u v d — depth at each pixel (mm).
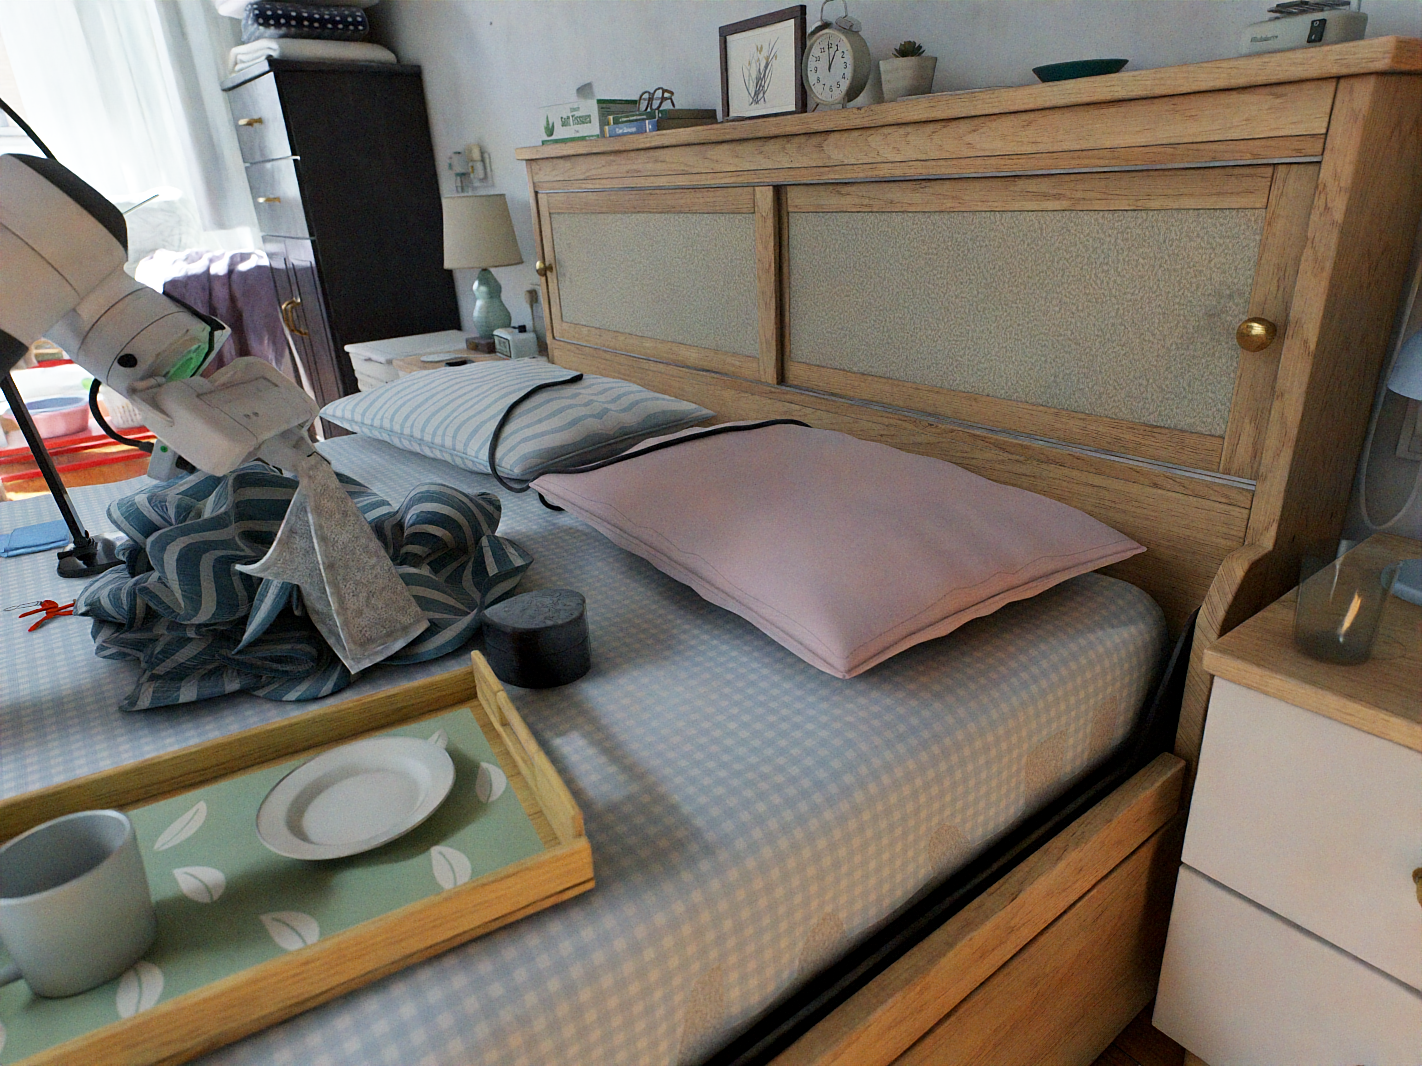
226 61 3013
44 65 3603
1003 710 818
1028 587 873
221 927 576
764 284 1449
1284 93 820
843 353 1379
